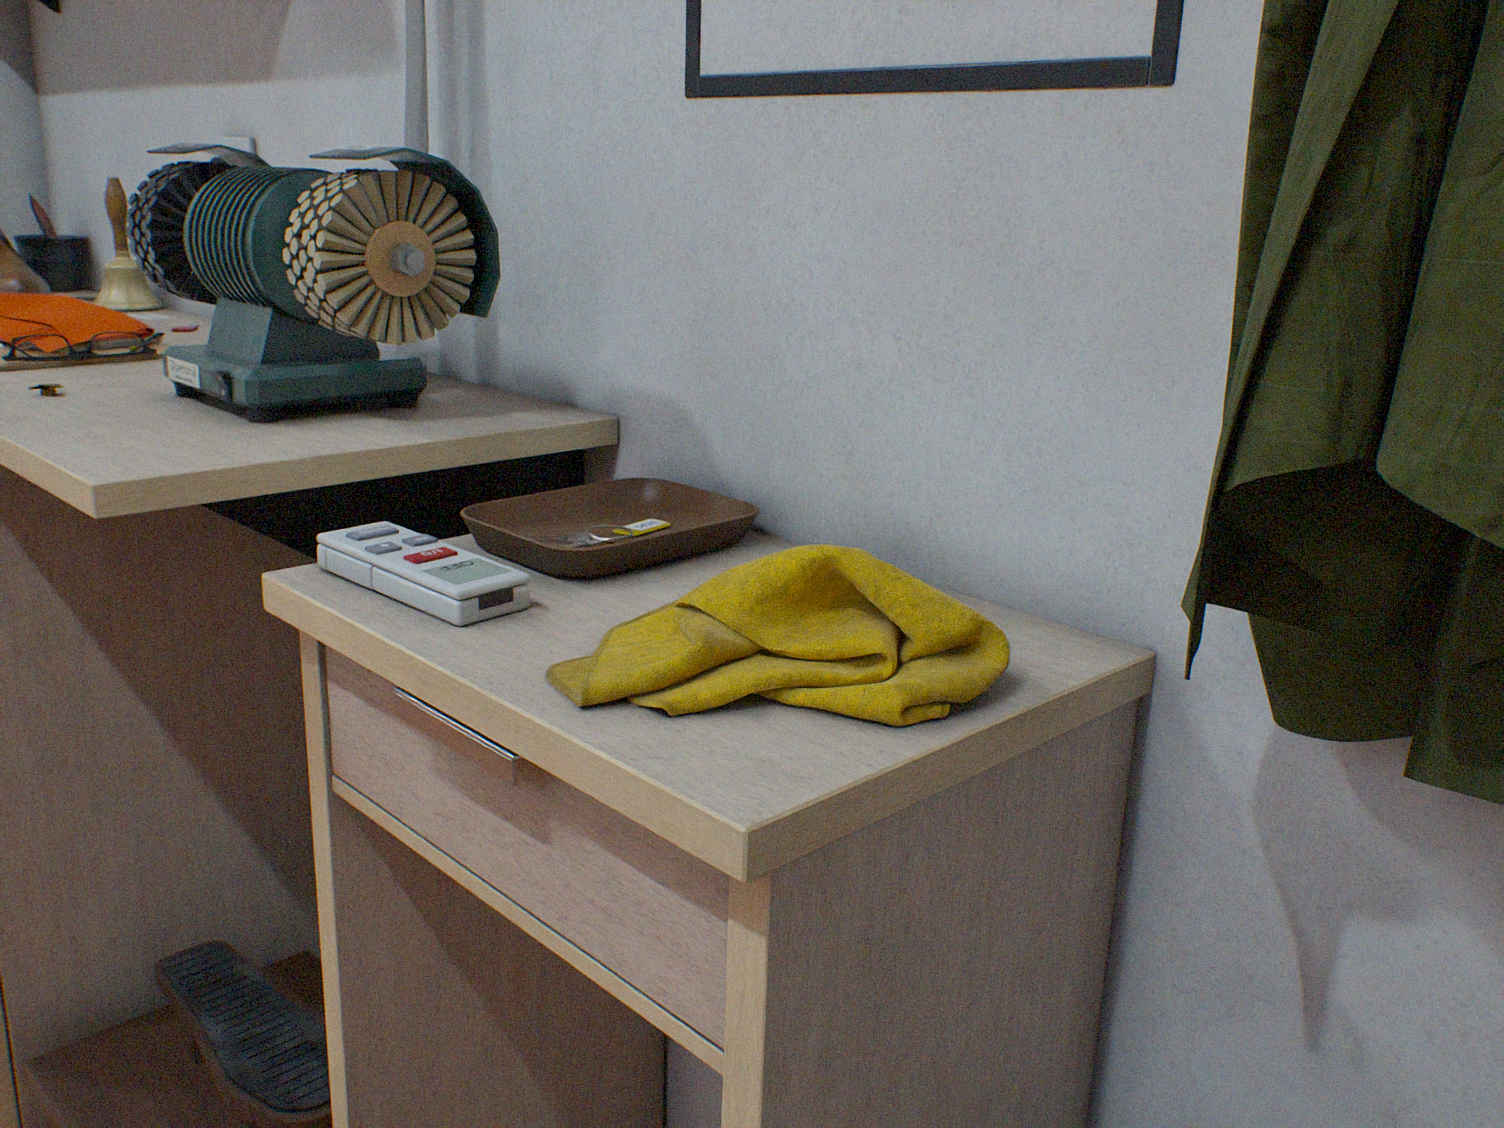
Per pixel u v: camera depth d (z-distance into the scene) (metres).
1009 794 0.664
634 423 1.034
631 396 1.031
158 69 1.578
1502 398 0.443
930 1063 0.669
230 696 1.303
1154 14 0.670
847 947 0.593
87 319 1.287
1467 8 0.461
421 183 0.908
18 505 1.128
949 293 0.793
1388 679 0.600
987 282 0.772
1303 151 0.474
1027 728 0.651
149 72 1.599
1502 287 0.441
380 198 0.891
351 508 0.949
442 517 1.004
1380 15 0.446
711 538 0.880
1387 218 0.469
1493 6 0.445
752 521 0.906
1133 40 0.681
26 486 1.129
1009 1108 0.742
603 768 0.581
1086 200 0.716
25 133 1.901
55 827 1.212
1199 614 0.550
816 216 0.859
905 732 0.613
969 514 0.811
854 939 0.596
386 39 1.199
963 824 0.639
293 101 1.348
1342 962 0.685
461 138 1.140
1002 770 0.653
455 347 1.205
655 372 1.005
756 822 0.523
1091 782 0.723
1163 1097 0.781
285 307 0.979
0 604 1.136
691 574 0.844
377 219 0.894
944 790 0.620
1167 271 0.689
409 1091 0.957
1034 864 0.698
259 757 1.340
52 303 1.349
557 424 1.005
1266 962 0.717
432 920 0.936
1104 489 0.739
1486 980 0.633
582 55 1.003
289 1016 1.168
